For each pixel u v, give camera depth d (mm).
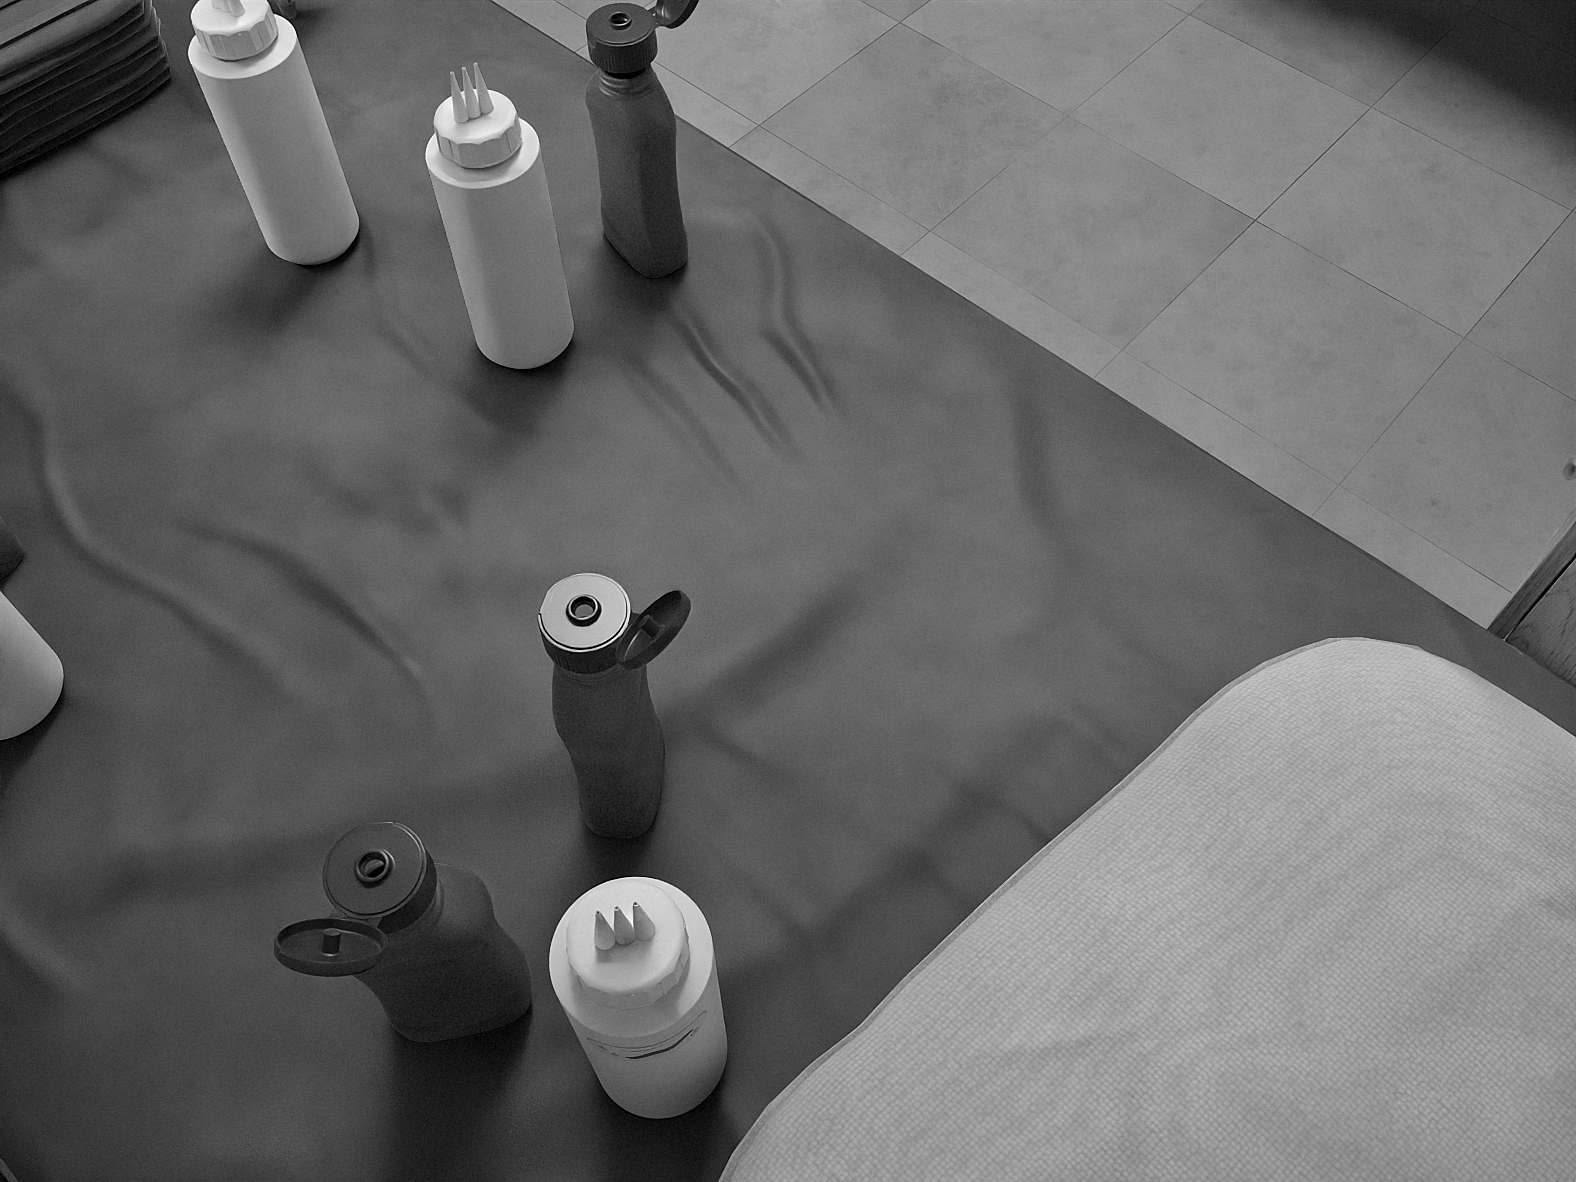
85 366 1032
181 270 1082
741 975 795
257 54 936
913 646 907
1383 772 730
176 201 1122
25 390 1019
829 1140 650
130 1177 743
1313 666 797
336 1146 747
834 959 800
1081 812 847
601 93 958
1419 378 1716
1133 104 1978
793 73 2011
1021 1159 627
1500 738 754
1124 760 865
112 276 1079
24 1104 765
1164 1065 645
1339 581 941
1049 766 863
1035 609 922
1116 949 685
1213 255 1824
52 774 860
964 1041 668
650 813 825
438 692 889
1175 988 668
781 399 1016
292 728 876
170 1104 759
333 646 908
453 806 849
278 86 947
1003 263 1815
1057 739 873
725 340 1045
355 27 1239
